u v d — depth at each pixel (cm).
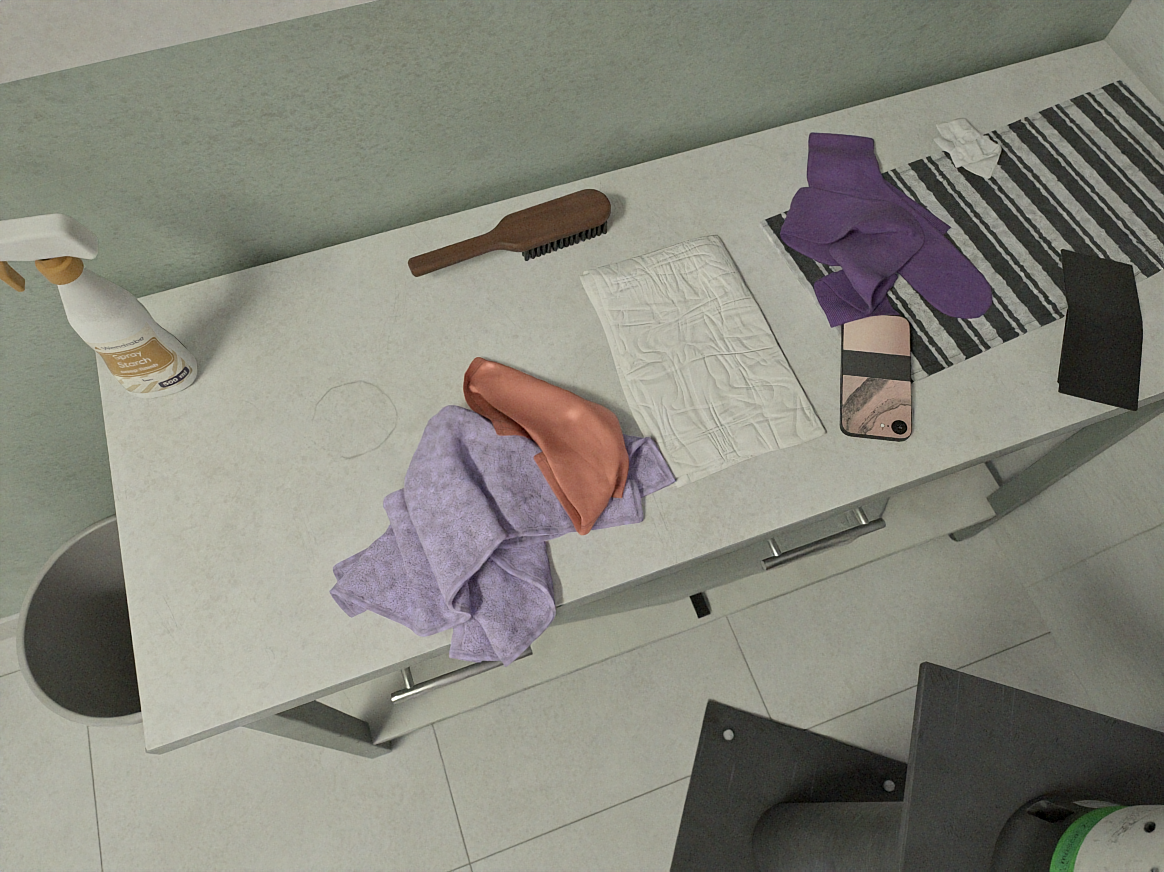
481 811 148.0
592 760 152.0
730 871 143.5
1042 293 91.3
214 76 72.1
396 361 86.7
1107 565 142.9
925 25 98.0
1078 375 85.3
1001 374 87.3
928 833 65.0
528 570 75.5
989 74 106.4
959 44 103.3
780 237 94.0
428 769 150.9
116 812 147.0
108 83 69.3
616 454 78.4
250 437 82.7
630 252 93.3
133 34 66.4
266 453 82.0
